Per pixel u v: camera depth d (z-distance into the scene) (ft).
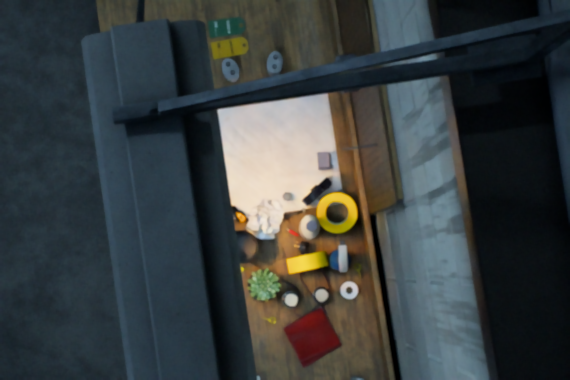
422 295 9.463
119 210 6.788
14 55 15.275
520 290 6.895
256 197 12.158
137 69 6.727
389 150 9.698
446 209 7.813
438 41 5.876
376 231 11.988
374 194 11.022
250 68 12.275
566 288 6.896
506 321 6.879
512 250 6.914
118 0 12.335
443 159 7.671
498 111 6.983
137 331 6.729
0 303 15.007
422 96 8.101
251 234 11.894
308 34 12.305
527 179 6.949
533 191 6.943
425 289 9.260
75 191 15.127
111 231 6.832
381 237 11.626
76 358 14.949
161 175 6.676
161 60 6.731
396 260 10.763
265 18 12.319
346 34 11.374
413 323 10.234
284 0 12.335
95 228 15.087
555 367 6.857
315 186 12.024
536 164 6.957
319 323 11.971
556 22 5.623
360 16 10.142
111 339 14.969
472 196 6.941
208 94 6.439
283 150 12.197
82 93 15.233
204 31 6.993
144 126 6.699
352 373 12.012
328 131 12.215
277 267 12.102
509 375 6.853
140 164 6.681
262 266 12.103
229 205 6.897
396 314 11.338
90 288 15.023
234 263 6.818
